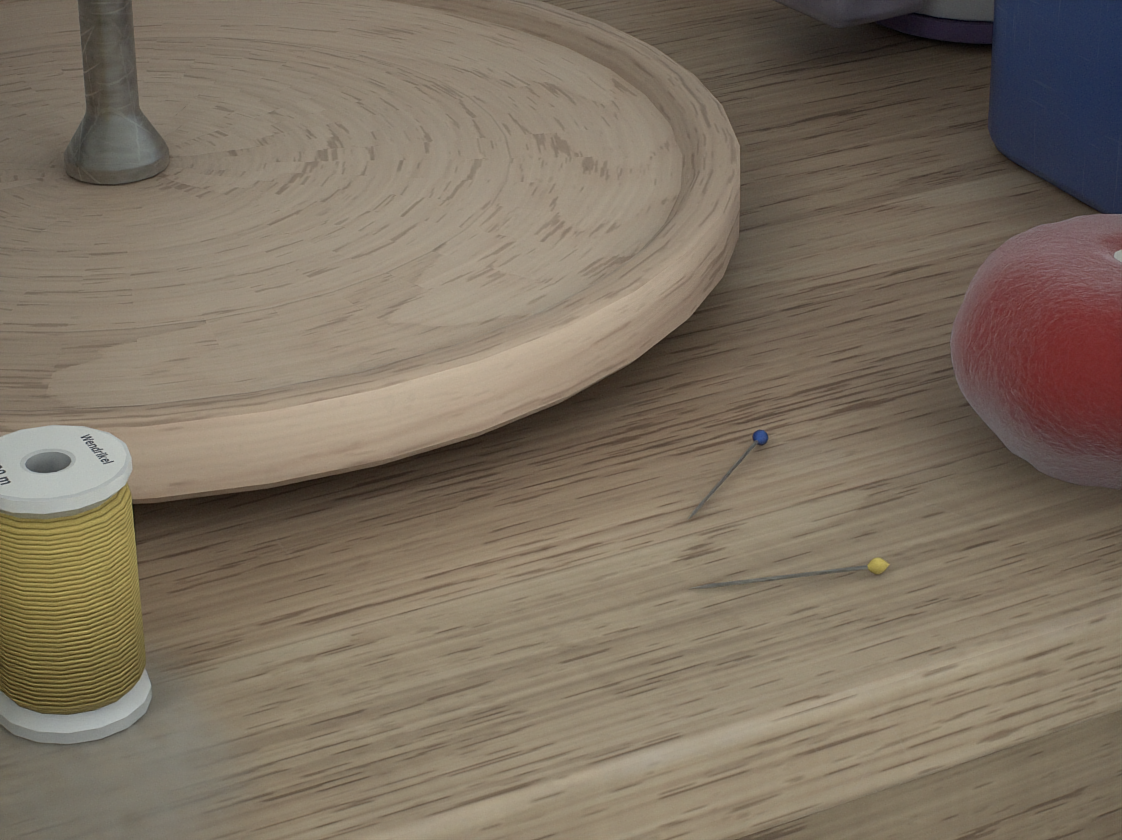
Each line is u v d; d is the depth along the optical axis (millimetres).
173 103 630
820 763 449
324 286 540
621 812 433
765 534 493
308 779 427
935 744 460
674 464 516
